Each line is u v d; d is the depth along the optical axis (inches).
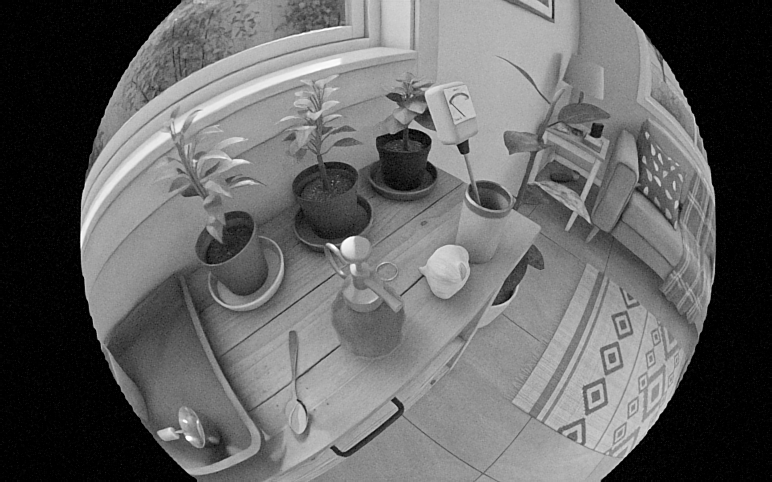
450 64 22.01
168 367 9.09
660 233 35.28
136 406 4.52
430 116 15.51
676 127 34.08
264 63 13.85
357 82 16.23
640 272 47.78
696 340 23.27
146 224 10.24
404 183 18.10
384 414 21.65
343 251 7.53
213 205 8.77
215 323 11.74
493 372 36.93
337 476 25.21
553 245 54.56
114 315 8.66
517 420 30.81
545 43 33.83
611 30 35.23
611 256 51.85
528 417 30.84
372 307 8.95
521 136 19.57
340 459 24.81
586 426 26.68
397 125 14.15
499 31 23.76
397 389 10.23
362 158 21.35
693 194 31.31
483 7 19.61
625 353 34.55
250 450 6.26
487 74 27.12
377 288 8.08
